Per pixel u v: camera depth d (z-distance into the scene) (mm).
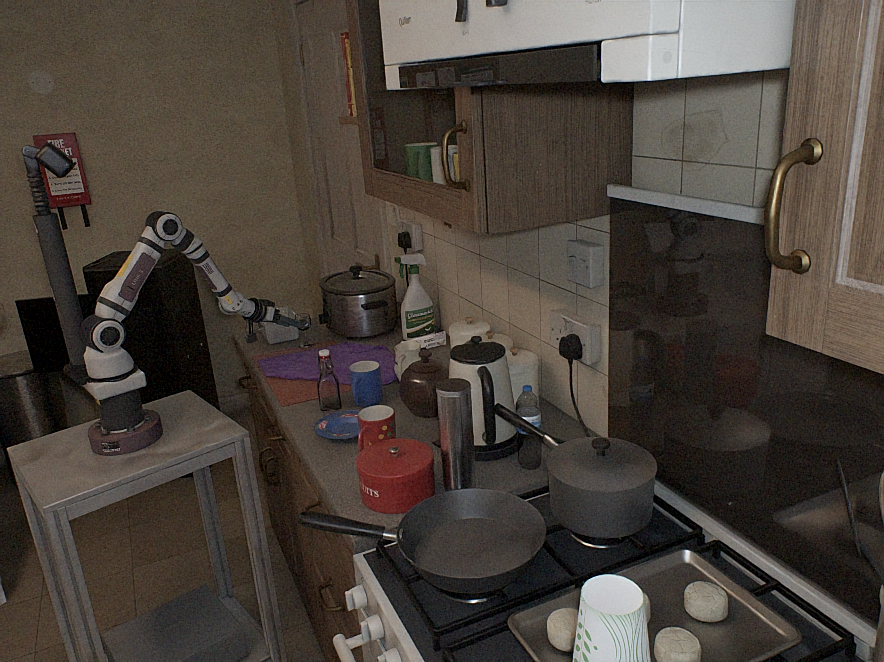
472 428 1385
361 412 1575
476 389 1495
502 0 730
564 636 981
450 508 1293
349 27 1613
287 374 2026
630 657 621
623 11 585
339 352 2184
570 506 1225
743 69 609
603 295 1476
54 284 1751
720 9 583
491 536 1240
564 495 1228
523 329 1816
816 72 600
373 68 1655
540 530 1191
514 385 1655
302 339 2334
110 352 1748
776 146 1027
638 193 1225
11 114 3228
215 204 3683
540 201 1259
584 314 1552
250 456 1877
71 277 1770
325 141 3186
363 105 1630
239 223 3758
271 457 2190
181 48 3428
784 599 1115
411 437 1649
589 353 1510
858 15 560
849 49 571
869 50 562
